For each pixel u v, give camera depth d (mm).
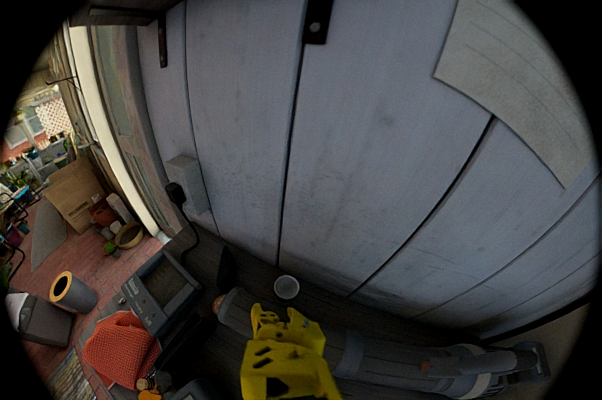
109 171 902
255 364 81
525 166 62
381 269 232
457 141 92
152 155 279
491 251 123
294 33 89
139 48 121
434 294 213
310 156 166
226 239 393
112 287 736
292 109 143
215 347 218
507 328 169
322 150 156
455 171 107
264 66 118
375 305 308
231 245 390
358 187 166
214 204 311
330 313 302
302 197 206
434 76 71
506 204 90
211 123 185
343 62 95
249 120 164
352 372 154
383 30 66
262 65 117
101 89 360
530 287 102
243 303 206
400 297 256
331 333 192
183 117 196
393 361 155
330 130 140
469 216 121
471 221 122
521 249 95
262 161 195
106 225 1029
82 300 477
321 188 186
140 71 156
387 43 72
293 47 98
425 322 282
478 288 161
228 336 238
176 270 281
